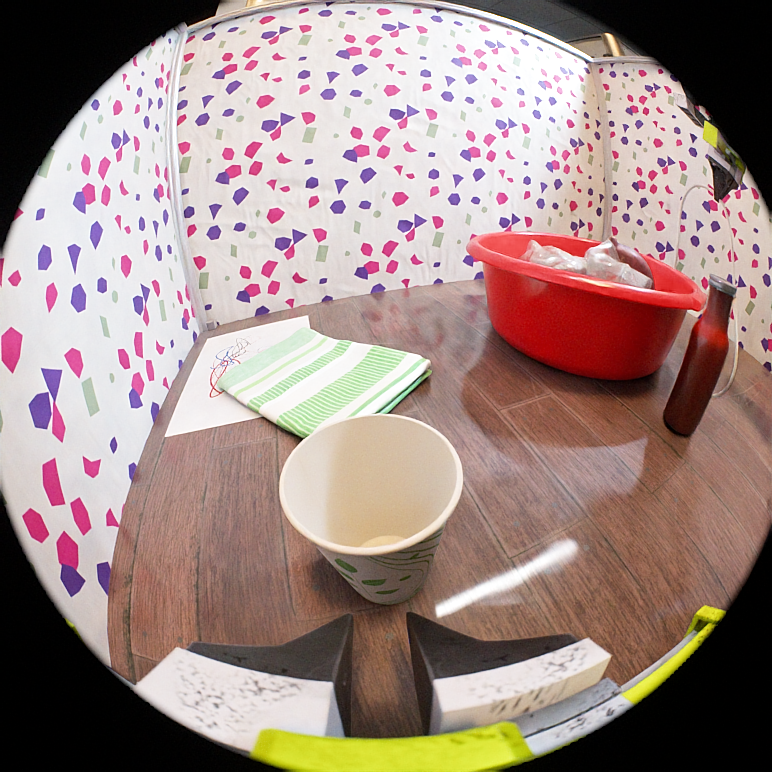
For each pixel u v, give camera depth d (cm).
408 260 67.9
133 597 14.3
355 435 17.0
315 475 16.0
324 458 16.4
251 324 60.0
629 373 32.6
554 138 59.5
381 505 19.6
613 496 21.5
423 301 62.6
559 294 31.4
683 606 10.3
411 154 55.7
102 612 11.0
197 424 33.8
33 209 8.8
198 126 39.5
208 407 36.7
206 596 16.4
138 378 32.2
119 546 18.2
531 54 44.1
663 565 14.4
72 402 17.9
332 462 16.9
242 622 15.1
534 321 36.1
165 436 31.9
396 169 56.8
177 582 16.9
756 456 17.8
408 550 11.1
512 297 37.6
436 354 44.2
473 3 109.7
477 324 51.9
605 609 13.5
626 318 28.2
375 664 13.3
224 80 35.3
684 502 18.4
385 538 21.0
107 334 25.7
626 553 16.7
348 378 38.3
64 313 17.3
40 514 9.3
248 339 53.7
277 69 37.8
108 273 25.7
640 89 36.6
